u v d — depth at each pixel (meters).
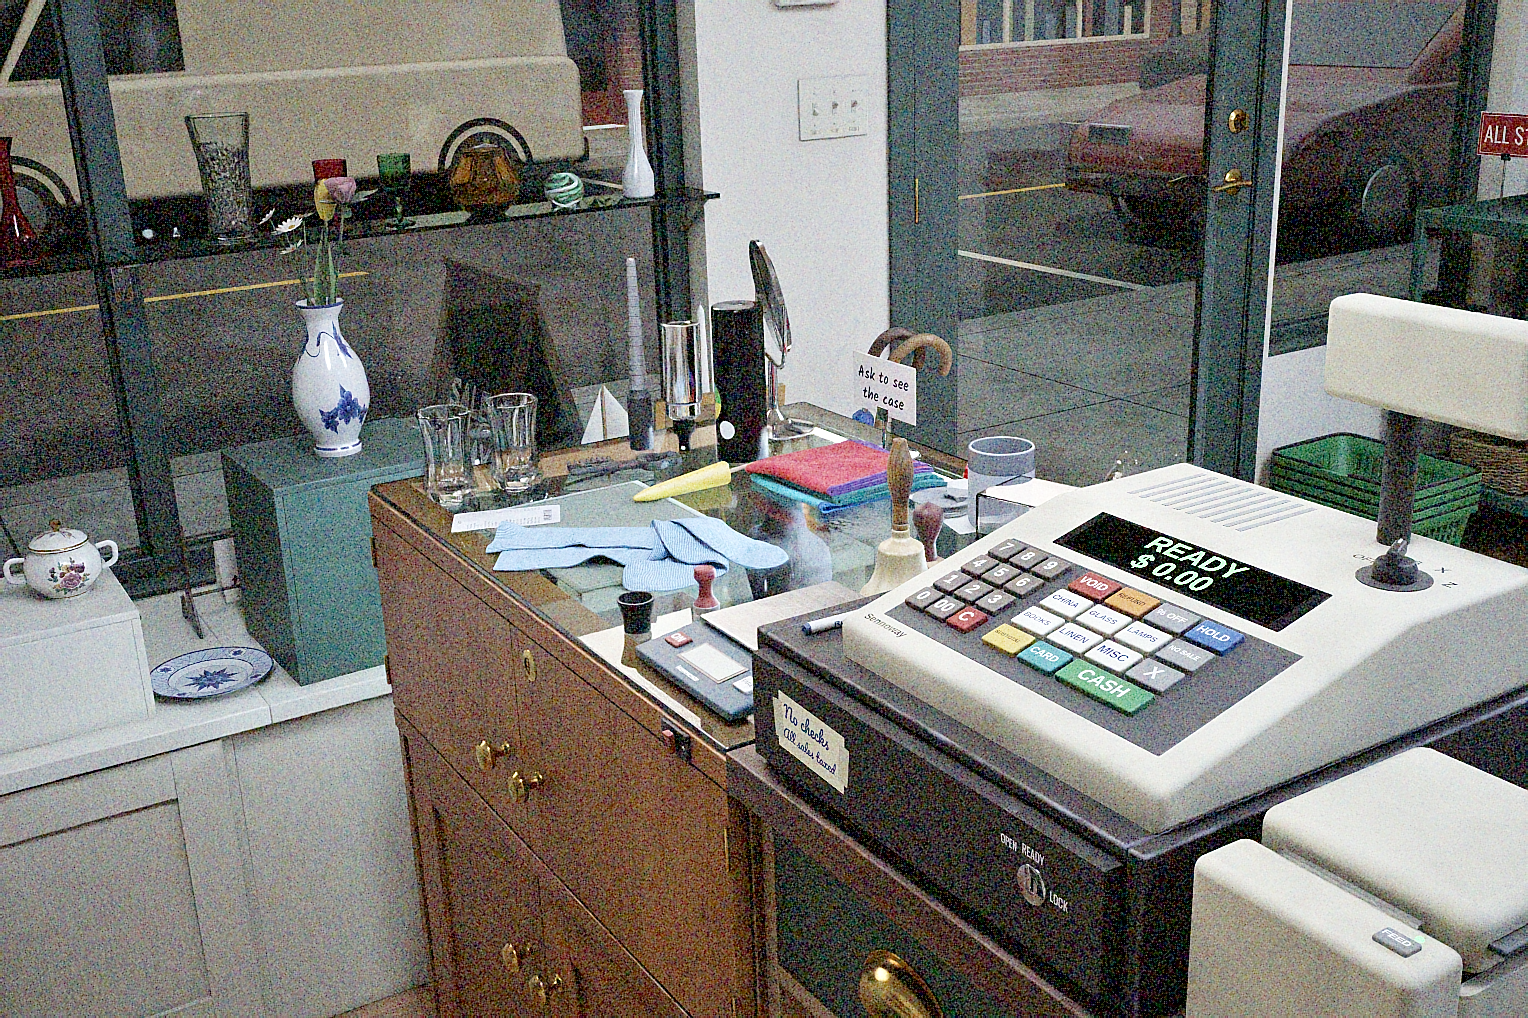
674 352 2.003
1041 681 1.007
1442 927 0.781
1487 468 4.106
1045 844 0.925
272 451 2.381
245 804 2.288
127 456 2.670
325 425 2.311
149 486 2.682
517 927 1.843
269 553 2.283
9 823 2.099
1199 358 3.876
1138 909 0.886
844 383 3.308
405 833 2.438
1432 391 1.019
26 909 2.148
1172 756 0.910
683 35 2.964
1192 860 0.897
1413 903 0.793
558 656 1.522
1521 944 0.768
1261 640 0.986
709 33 2.938
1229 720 0.925
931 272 3.355
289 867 2.350
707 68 2.954
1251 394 3.966
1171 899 0.896
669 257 3.094
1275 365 4.005
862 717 1.077
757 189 3.078
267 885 2.339
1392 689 0.975
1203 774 0.898
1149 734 0.932
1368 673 0.957
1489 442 4.449
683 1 2.940
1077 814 0.920
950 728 1.030
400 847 2.440
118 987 2.246
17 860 2.125
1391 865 0.811
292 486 2.212
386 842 2.425
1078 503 1.200
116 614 2.154
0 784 2.071
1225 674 0.964
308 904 2.382
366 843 2.407
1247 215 3.814
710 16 2.930
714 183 3.024
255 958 2.338
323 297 2.305
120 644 2.166
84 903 2.188
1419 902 0.791
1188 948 0.916
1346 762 0.968
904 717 1.053
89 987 2.223
